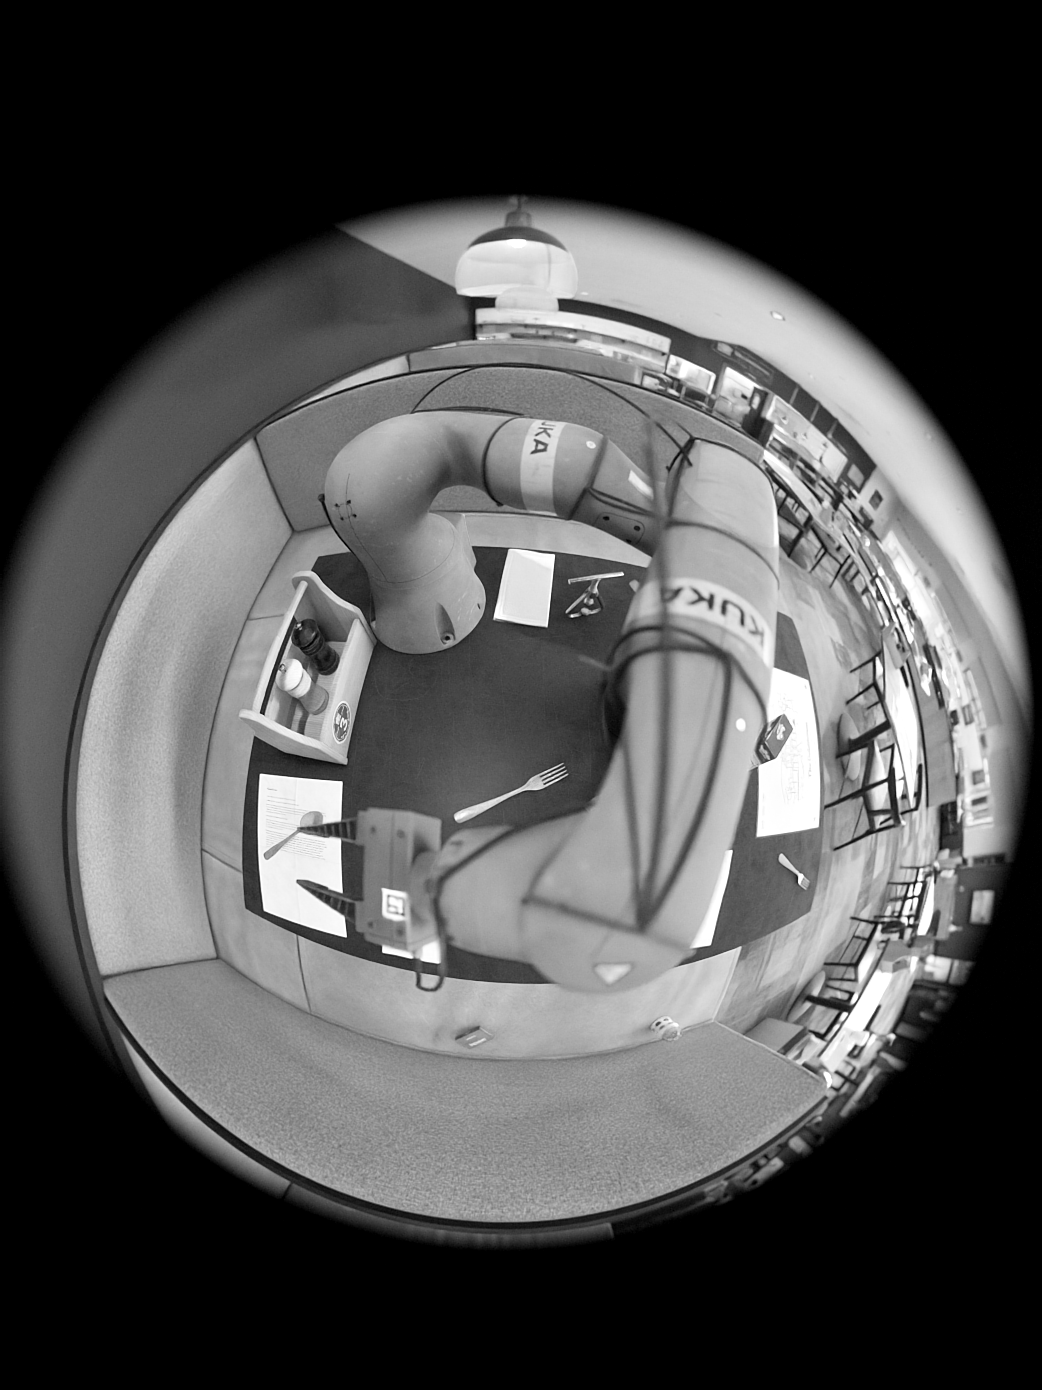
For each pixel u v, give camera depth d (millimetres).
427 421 298
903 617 1180
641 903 135
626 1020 668
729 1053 319
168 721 633
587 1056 601
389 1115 199
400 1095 308
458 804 588
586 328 1835
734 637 186
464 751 615
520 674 661
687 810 145
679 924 131
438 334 1424
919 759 1343
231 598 903
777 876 530
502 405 685
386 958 492
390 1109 227
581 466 268
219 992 380
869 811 825
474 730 627
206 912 677
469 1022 677
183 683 705
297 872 533
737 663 173
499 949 195
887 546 1667
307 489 956
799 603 1754
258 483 768
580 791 597
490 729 628
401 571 484
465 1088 407
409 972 731
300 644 519
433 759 610
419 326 997
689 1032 585
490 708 640
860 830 1195
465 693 648
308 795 581
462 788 596
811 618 1721
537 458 270
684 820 143
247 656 1013
